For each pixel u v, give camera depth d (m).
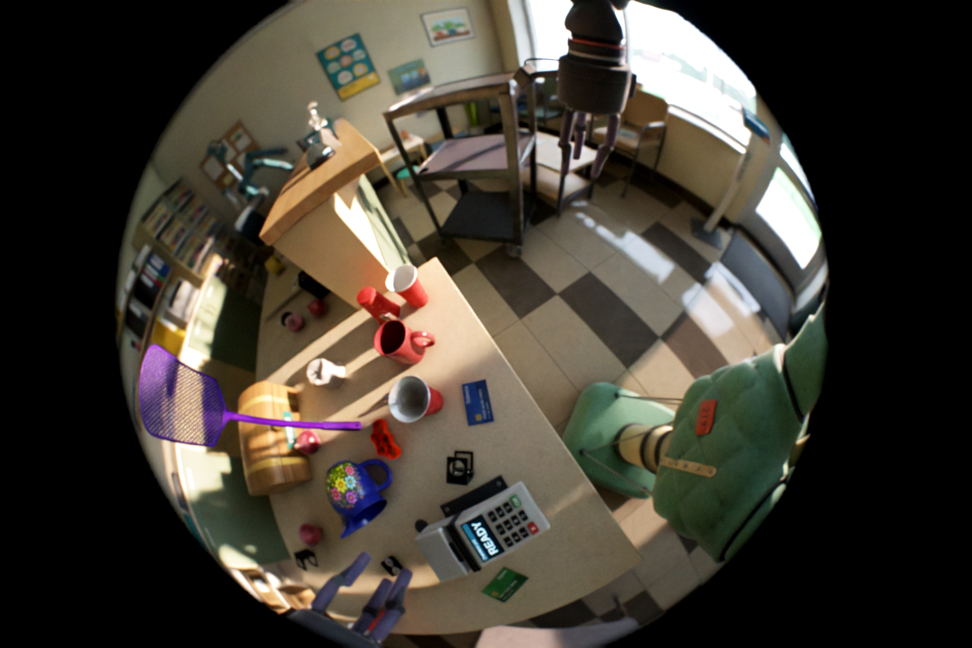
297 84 1.170
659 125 0.977
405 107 0.726
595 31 0.075
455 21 1.284
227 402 0.970
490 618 0.167
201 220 1.387
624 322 1.078
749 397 0.156
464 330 0.478
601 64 0.107
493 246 1.582
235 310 1.428
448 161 1.094
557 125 2.157
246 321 1.523
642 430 0.566
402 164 2.613
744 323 0.811
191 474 0.362
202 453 0.548
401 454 0.377
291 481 0.317
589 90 0.134
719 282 0.986
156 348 0.084
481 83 0.654
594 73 0.115
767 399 0.123
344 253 0.438
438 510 0.312
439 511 0.310
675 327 0.975
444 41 1.495
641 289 1.137
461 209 1.597
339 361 0.522
